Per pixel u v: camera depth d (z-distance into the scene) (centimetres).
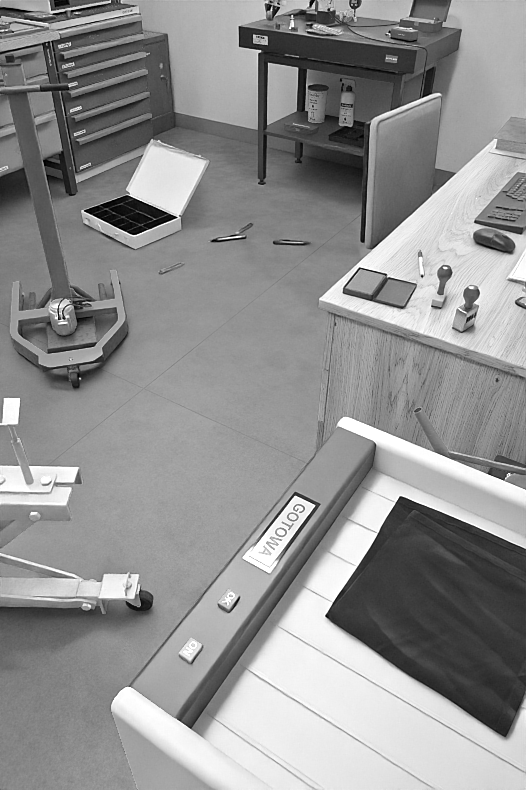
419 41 302.5
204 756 41.2
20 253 310.8
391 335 135.8
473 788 43.5
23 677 148.0
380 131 193.4
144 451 206.0
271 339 256.1
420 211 176.7
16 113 203.8
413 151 212.8
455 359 130.3
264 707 47.6
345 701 48.0
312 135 356.3
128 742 46.0
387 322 133.3
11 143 318.5
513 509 59.3
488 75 336.8
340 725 46.5
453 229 168.0
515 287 144.8
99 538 179.0
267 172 398.1
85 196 365.8
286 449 207.4
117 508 187.5
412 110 203.4
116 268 300.2
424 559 57.3
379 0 345.9
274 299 280.1
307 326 263.7
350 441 64.7
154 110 440.8
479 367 128.2
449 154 370.6
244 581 51.8
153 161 346.1
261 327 262.8
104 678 148.1
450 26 333.9
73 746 136.5
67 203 357.9
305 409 223.0
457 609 53.4
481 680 48.7
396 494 64.1
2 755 135.0
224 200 363.6
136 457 203.9
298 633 52.1
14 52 298.7
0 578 158.6
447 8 319.9
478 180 195.1
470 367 129.3
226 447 207.9
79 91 352.4
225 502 189.8
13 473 133.2
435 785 43.5
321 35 310.9
